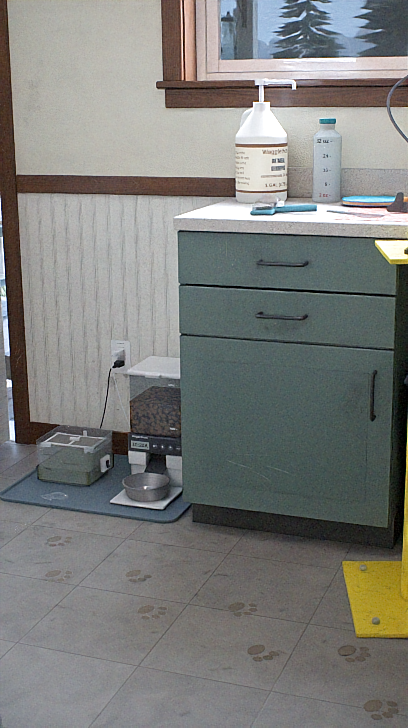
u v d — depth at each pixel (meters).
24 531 3.032
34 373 3.703
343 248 2.643
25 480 3.417
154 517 3.111
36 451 3.697
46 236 3.554
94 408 3.652
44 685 2.246
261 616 2.527
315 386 2.757
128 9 3.259
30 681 2.262
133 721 2.113
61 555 2.873
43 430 3.734
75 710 2.154
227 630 2.465
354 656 2.342
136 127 3.345
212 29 3.291
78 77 3.373
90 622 2.511
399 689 2.210
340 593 2.635
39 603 2.607
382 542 2.886
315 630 2.458
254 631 2.458
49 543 2.950
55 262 3.566
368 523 2.800
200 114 3.261
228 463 2.902
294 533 2.974
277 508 2.884
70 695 2.208
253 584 2.691
